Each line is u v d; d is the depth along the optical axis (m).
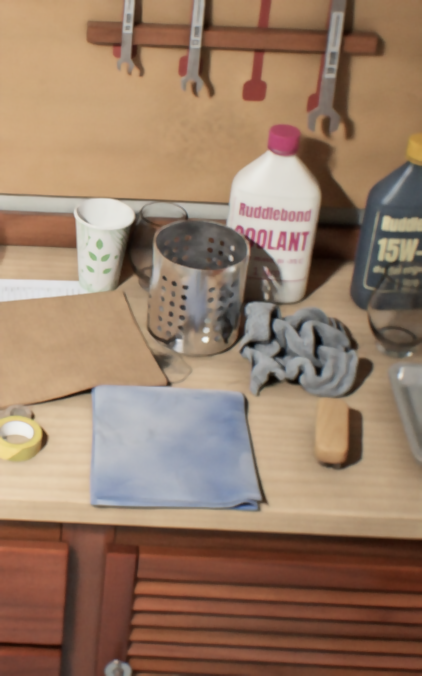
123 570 1.567
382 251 1.778
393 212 1.746
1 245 1.952
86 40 1.761
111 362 1.713
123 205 1.842
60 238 1.940
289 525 1.519
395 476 1.560
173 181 1.888
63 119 1.845
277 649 1.636
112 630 1.619
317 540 1.557
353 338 1.782
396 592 1.578
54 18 1.768
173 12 1.757
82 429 1.616
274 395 1.679
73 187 1.900
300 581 1.564
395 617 1.592
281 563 1.551
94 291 1.852
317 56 1.780
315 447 1.555
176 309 1.708
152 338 1.763
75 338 1.760
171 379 1.701
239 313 1.741
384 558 1.558
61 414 1.639
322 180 1.877
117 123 1.844
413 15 1.745
